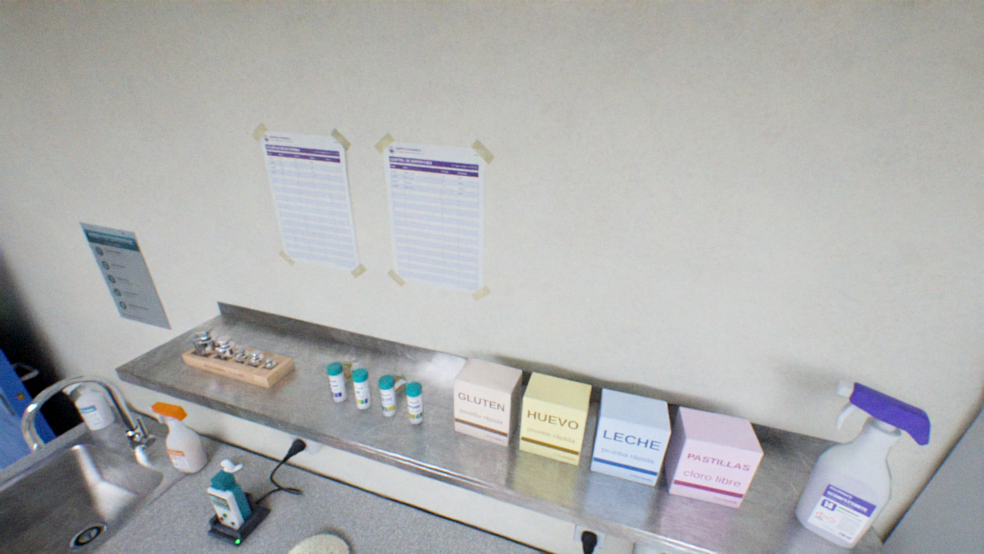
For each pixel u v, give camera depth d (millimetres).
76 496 1345
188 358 886
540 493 647
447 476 683
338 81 728
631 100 601
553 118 644
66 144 1014
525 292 792
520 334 837
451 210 764
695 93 574
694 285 687
